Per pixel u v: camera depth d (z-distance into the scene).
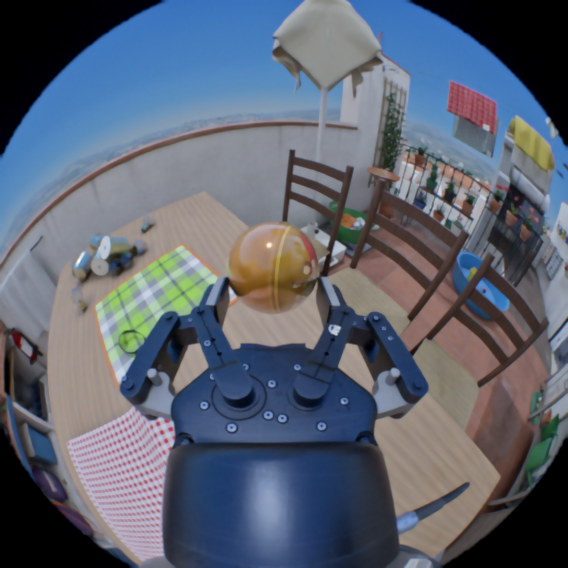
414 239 0.650
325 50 0.456
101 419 0.227
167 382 0.078
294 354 0.090
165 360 0.089
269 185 1.325
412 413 0.279
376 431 0.266
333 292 0.134
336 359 0.081
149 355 0.080
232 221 0.649
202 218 0.668
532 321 0.296
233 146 0.976
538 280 1.860
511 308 1.361
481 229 1.916
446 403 0.517
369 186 2.001
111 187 0.675
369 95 1.119
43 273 0.509
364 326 0.113
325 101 0.791
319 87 0.826
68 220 0.568
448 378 0.581
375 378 0.100
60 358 0.279
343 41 0.384
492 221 1.693
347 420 0.063
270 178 1.289
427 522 0.104
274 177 1.302
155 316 0.397
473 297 0.500
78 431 0.183
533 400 0.575
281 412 0.066
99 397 0.256
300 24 0.295
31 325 0.488
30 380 0.506
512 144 0.825
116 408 0.253
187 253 0.536
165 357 0.089
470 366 1.013
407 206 0.618
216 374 0.069
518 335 0.357
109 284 0.457
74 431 0.177
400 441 0.247
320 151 1.046
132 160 0.668
